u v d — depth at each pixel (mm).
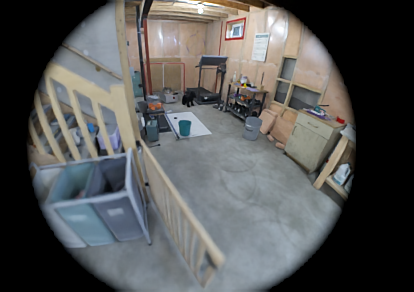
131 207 891
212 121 3384
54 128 1324
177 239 1018
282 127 2636
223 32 3944
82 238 930
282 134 2639
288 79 2533
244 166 2082
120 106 932
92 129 1637
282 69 2606
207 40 4948
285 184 1795
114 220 905
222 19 3845
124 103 931
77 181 1029
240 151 2395
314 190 1695
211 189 1718
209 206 1525
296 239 1198
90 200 718
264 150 2439
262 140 2720
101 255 1053
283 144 2623
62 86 1447
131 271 984
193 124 3210
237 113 3372
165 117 3501
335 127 1491
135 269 1000
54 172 924
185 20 4486
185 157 2217
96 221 862
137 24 2825
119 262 1029
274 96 2884
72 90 781
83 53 1363
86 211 790
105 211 836
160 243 1192
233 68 3877
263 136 2853
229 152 2362
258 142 2654
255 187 1756
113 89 863
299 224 1326
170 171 1953
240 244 1196
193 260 1087
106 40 1381
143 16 2757
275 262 1046
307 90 2229
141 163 1787
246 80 3485
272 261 1056
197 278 884
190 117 3540
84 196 751
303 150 1966
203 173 1939
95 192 858
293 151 2132
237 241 1219
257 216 1427
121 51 1491
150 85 3437
